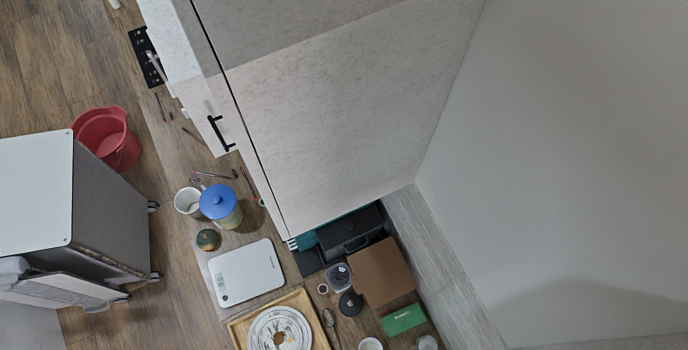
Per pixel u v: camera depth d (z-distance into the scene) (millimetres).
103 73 2900
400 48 561
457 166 837
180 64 888
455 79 710
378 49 541
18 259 1613
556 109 519
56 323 2353
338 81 563
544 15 476
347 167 828
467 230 921
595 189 513
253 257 1581
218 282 1551
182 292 2440
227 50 463
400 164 947
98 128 2647
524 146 609
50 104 2823
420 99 715
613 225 510
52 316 2345
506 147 652
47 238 1644
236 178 1699
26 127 2768
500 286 882
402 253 1523
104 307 2412
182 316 2398
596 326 627
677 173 404
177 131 1764
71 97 2840
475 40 614
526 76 545
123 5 1968
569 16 445
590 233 555
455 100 738
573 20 443
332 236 1416
